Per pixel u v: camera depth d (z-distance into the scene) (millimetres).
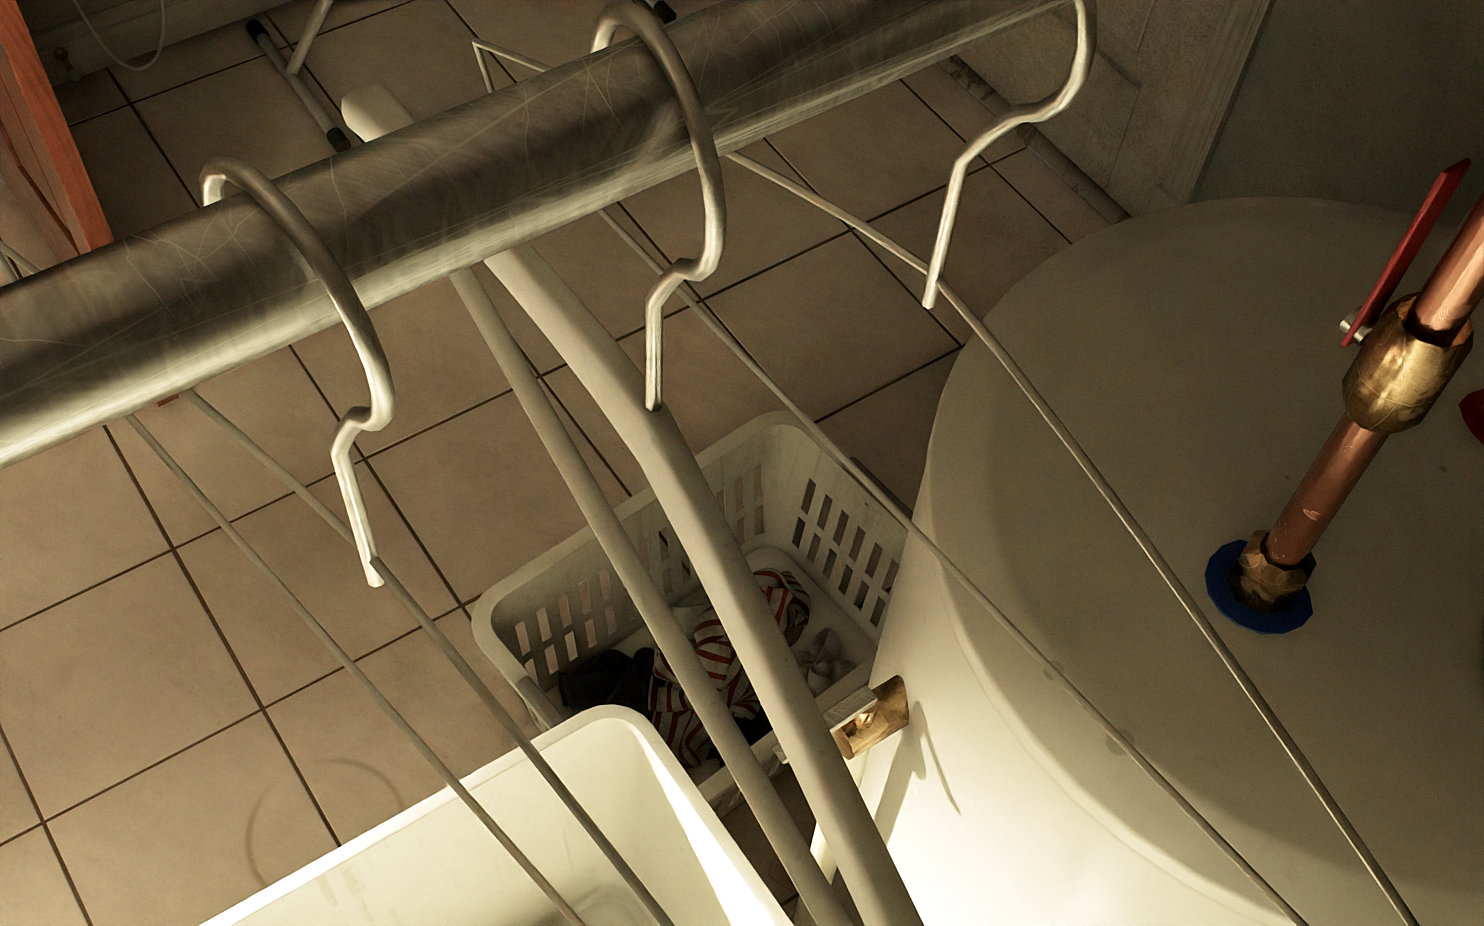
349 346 2471
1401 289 946
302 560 2248
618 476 2355
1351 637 805
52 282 224
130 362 226
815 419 2430
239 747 2082
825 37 266
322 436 2371
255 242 231
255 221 232
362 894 1157
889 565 2077
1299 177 2275
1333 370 905
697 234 2637
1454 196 2059
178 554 2246
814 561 2226
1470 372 910
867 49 271
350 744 2091
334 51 2852
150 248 228
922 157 2765
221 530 2270
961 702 854
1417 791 761
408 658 2167
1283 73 2211
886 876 317
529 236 256
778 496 2201
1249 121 2308
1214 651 799
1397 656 800
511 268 394
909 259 371
